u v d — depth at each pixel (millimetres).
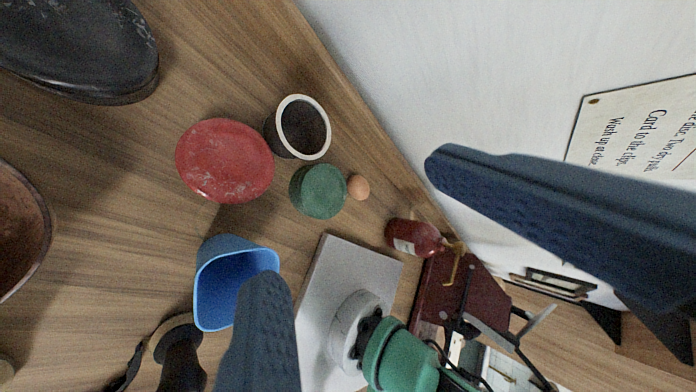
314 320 314
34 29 110
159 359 170
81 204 151
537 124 233
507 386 2072
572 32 152
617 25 141
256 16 204
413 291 638
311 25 226
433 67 218
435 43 195
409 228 432
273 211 265
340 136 341
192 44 189
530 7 148
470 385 238
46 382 147
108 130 157
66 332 152
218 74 206
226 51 210
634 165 232
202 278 189
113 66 132
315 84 265
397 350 283
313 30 230
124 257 170
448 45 192
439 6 168
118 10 131
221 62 207
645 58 150
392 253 514
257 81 235
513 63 186
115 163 161
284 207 276
